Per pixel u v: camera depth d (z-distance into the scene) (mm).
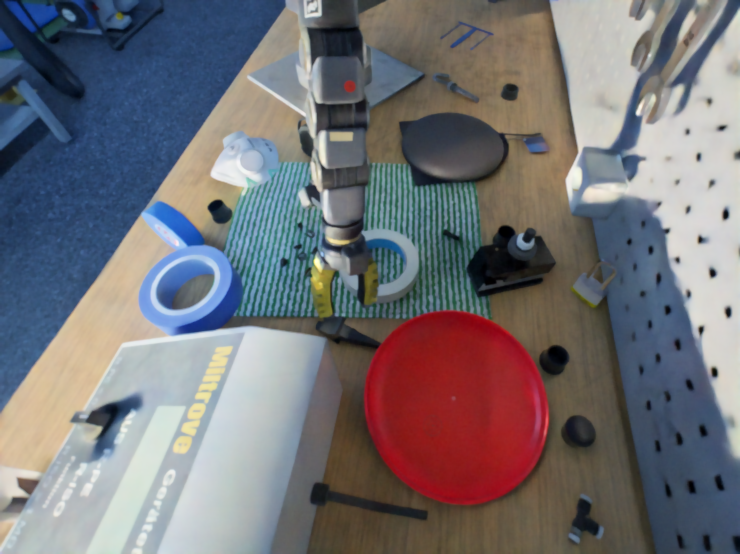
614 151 591
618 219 567
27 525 368
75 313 558
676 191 440
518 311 577
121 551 296
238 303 562
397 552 410
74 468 383
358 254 429
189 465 312
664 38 506
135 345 465
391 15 1113
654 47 466
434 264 618
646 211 496
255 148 694
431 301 580
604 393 510
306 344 369
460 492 437
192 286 588
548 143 801
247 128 807
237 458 312
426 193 706
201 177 722
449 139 759
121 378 437
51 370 511
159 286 543
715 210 376
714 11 370
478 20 1107
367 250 479
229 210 652
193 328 515
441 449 466
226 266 551
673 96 469
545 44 1037
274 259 616
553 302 587
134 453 353
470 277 596
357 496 438
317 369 355
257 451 315
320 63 366
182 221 565
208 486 300
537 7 1165
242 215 667
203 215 669
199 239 587
